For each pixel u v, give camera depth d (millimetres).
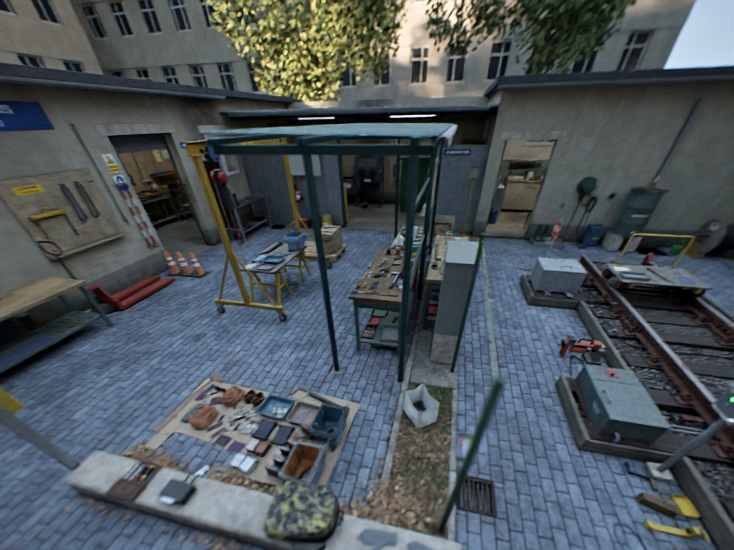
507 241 7114
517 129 5920
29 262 4020
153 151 8430
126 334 4227
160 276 5822
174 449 2719
